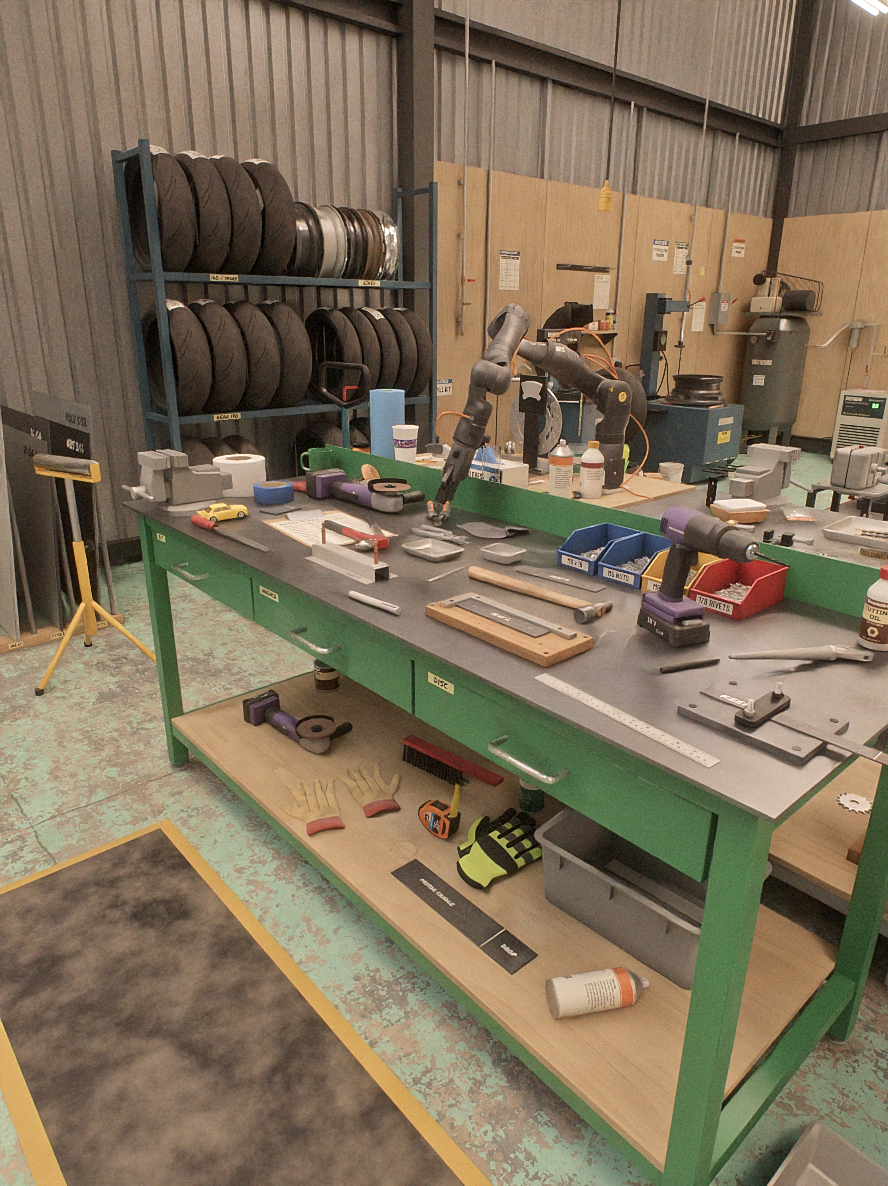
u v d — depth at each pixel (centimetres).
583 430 551.4
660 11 648.1
